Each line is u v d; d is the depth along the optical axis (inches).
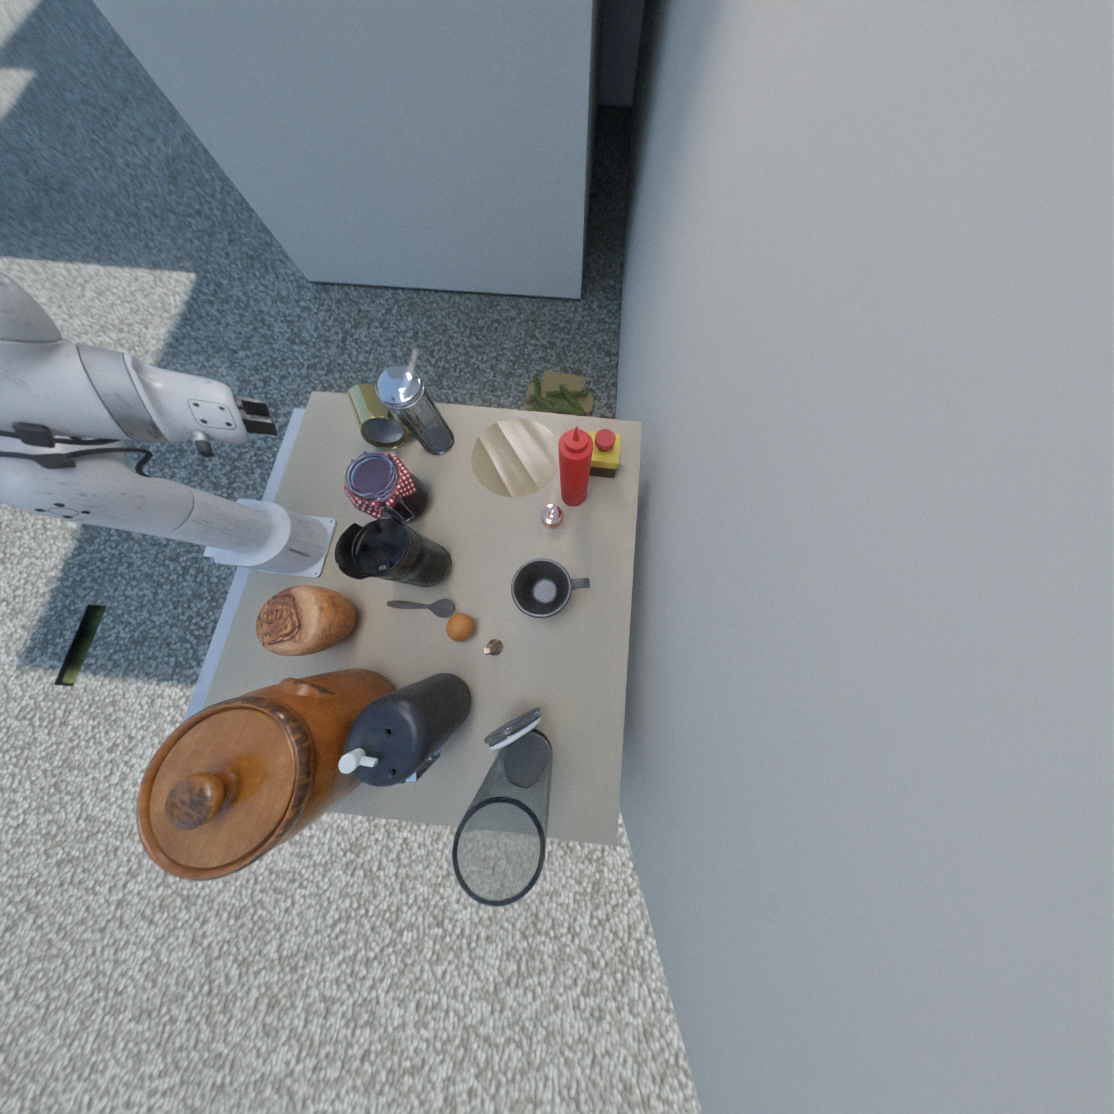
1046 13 4.19
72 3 86.81
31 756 44.41
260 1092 36.56
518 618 18.90
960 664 4.56
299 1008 38.29
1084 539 3.54
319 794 11.65
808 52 9.22
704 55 19.58
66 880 41.13
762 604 9.33
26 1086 36.59
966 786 4.38
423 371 59.56
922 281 5.51
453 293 63.92
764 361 10.24
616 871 41.61
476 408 22.23
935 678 4.85
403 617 18.88
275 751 11.13
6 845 41.98
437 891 41.03
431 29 34.97
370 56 37.01
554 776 16.98
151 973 38.99
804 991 6.79
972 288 4.77
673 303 22.36
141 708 45.90
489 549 19.87
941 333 5.14
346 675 15.76
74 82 78.91
